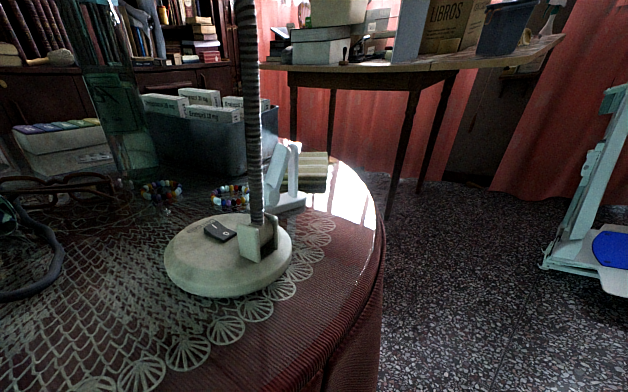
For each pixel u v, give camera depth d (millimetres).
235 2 186
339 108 2840
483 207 2218
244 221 332
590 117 1909
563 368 1183
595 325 1339
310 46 2003
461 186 2526
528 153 2158
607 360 1208
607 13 1899
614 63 1785
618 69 1796
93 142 656
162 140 548
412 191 2521
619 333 1304
